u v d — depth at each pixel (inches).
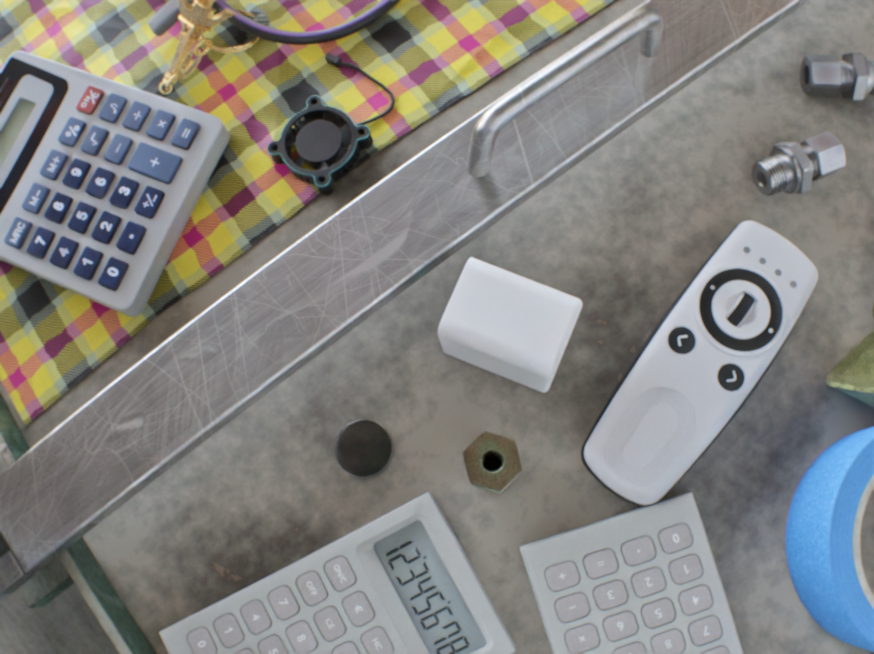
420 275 12.92
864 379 13.19
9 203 13.83
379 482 13.33
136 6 15.66
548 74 11.68
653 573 12.25
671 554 12.30
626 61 13.32
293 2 15.37
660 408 12.55
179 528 13.31
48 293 14.33
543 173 12.94
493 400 13.53
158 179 13.90
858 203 13.98
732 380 12.56
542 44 14.92
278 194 14.50
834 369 13.23
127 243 13.63
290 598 12.43
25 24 15.78
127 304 13.54
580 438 13.33
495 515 13.12
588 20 15.04
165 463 12.27
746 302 12.76
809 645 12.38
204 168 14.21
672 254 13.93
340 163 14.08
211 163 14.39
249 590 12.49
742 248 13.09
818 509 11.58
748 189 14.13
